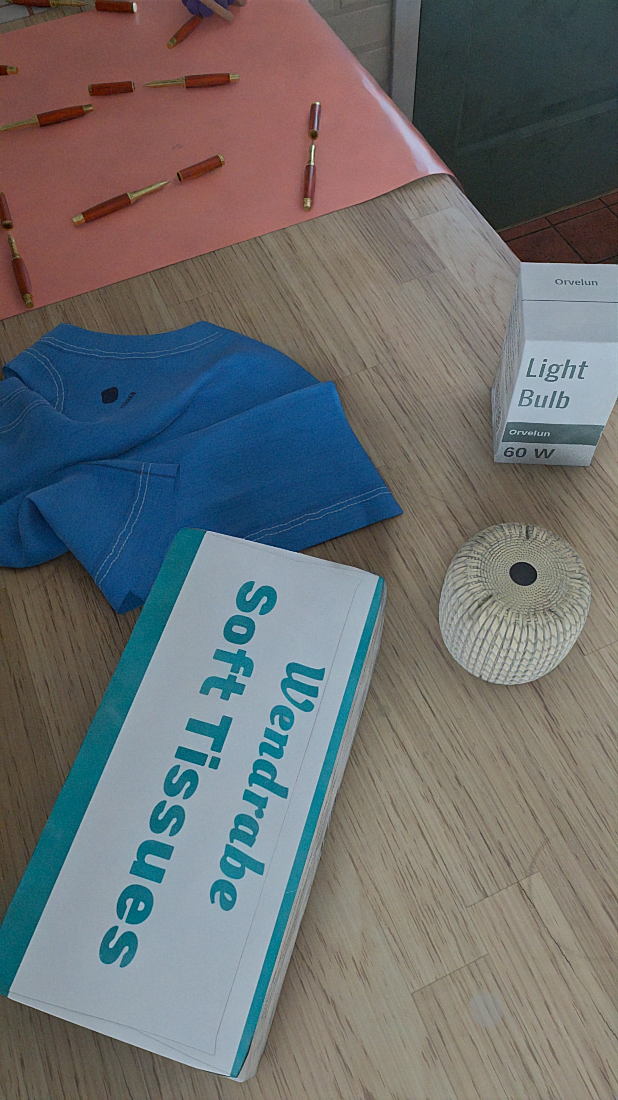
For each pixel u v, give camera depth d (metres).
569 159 1.903
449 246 0.651
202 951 0.340
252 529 0.522
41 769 0.453
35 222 0.684
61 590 0.509
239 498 0.535
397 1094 0.372
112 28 0.830
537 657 0.419
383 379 0.585
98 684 0.477
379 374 0.587
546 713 0.458
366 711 0.462
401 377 0.585
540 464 0.543
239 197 0.690
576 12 1.605
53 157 0.727
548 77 1.700
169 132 0.739
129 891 0.352
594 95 1.792
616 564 0.503
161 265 0.652
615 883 0.413
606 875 0.415
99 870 0.357
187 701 0.394
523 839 0.425
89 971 0.337
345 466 0.544
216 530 0.524
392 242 0.656
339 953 0.401
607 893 0.410
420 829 0.429
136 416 0.558
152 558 0.513
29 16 0.849
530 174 1.891
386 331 0.608
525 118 1.766
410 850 0.424
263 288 0.635
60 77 0.790
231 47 0.804
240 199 0.689
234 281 0.641
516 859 0.420
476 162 1.796
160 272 0.649
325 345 0.603
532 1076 0.373
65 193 0.701
